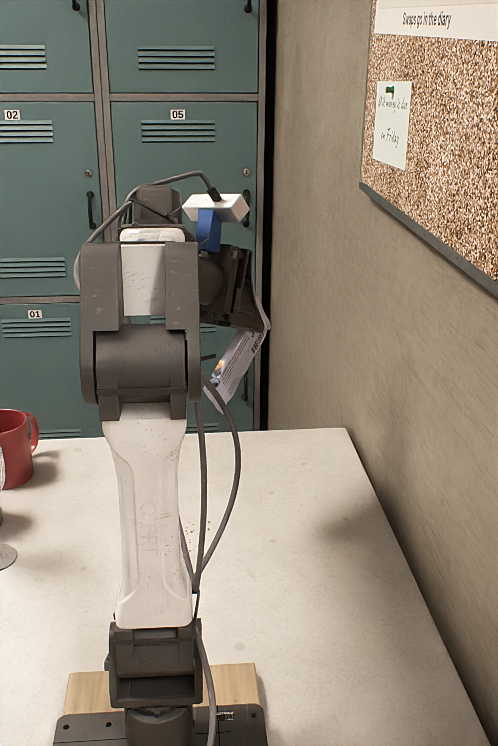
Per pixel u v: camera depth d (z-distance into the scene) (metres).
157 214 0.840
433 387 0.881
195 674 0.652
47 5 1.915
